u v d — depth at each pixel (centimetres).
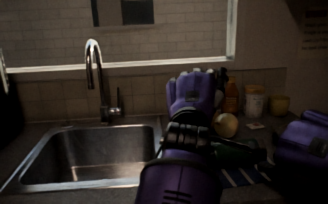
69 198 65.1
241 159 71.3
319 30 111.1
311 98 121.4
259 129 98.5
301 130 51.3
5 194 67.4
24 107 113.7
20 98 112.2
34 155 86.7
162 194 36.3
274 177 59.0
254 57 113.3
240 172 72.2
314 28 110.6
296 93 120.1
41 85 110.9
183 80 67.5
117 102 108.4
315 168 45.7
